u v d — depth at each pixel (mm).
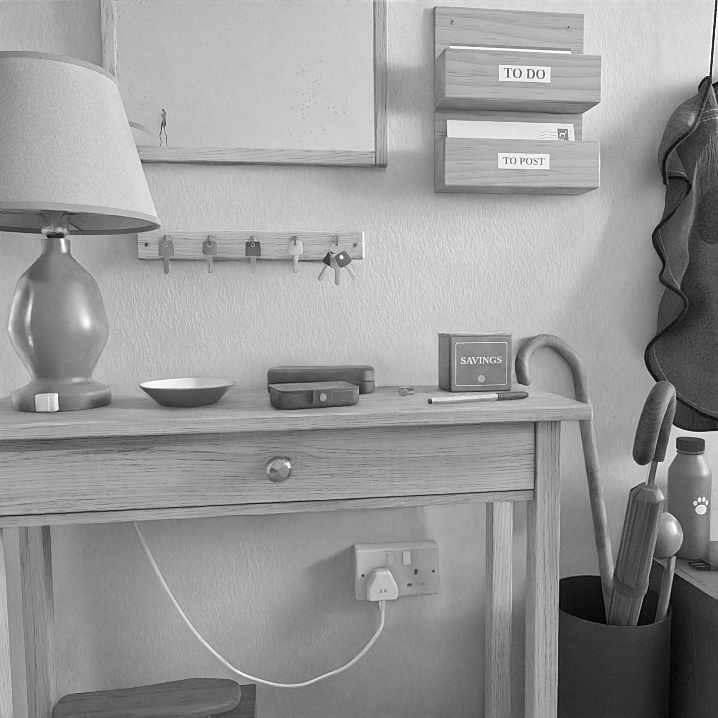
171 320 1064
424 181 1104
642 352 1182
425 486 872
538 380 1159
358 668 1153
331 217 1087
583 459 1182
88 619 1082
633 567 929
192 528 1094
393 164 1094
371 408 850
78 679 1087
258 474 840
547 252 1143
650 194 1161
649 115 1150
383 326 1113
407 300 1115
